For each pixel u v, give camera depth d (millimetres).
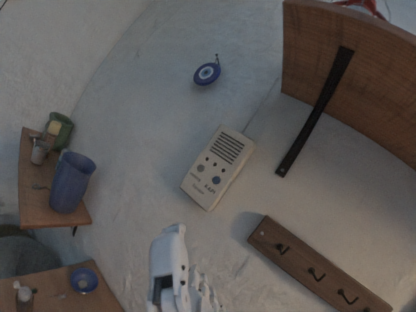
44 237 764
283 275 265
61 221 418
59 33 550
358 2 175
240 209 331
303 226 273
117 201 489
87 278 399
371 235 211
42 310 225
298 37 179
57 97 737
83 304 322
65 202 433
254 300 273
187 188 353
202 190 337
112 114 608
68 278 358
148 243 407
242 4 459
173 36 566
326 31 142
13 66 455
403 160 199
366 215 224
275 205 304
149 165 458
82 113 767
